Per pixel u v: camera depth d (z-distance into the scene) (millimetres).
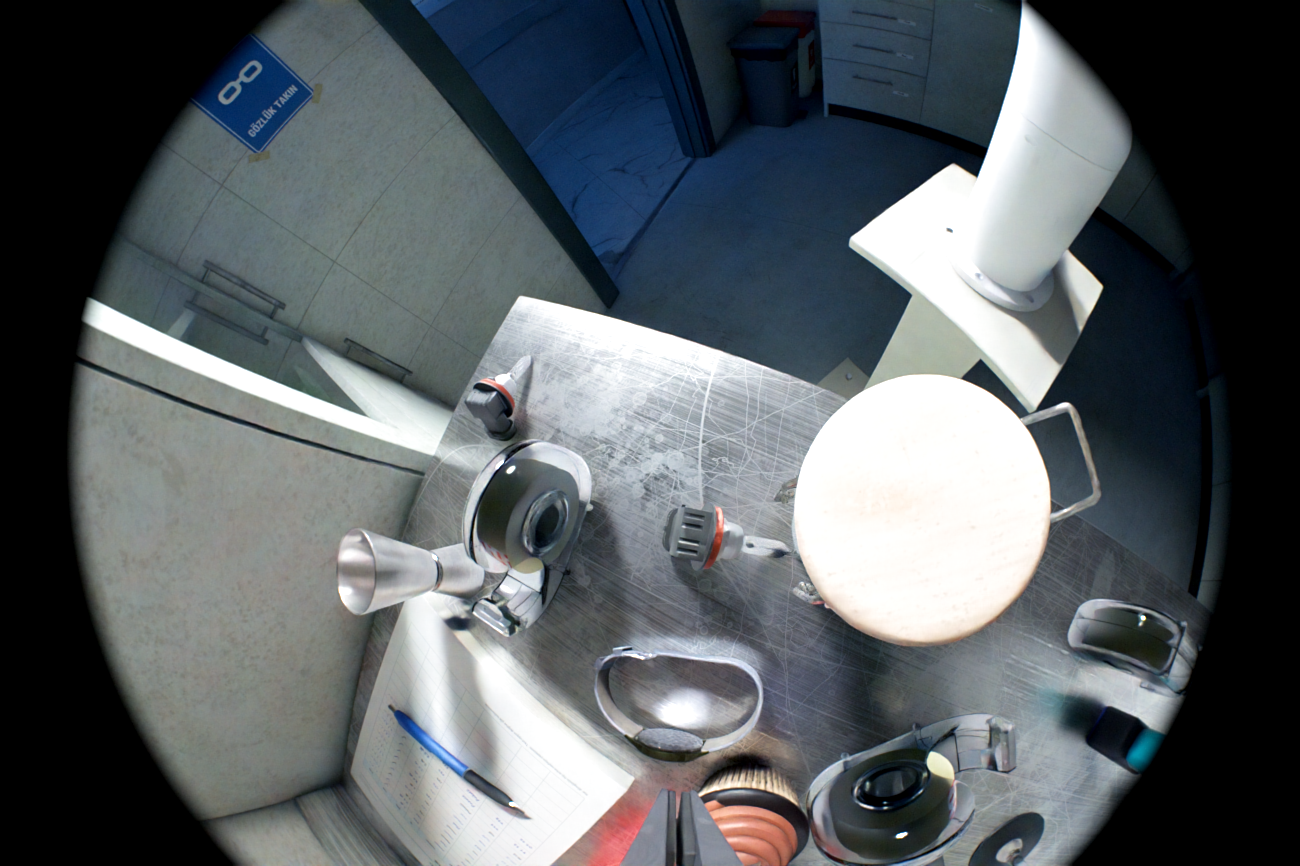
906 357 400
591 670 188
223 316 339
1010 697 111
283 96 233
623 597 193
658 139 1600
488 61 1268
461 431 258
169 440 87
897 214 260
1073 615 107
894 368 442
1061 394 767
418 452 260
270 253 387
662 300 1308
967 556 53
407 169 540
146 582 74
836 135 1270
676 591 185
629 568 195
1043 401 793
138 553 70
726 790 122
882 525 64
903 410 64
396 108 433
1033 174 113
